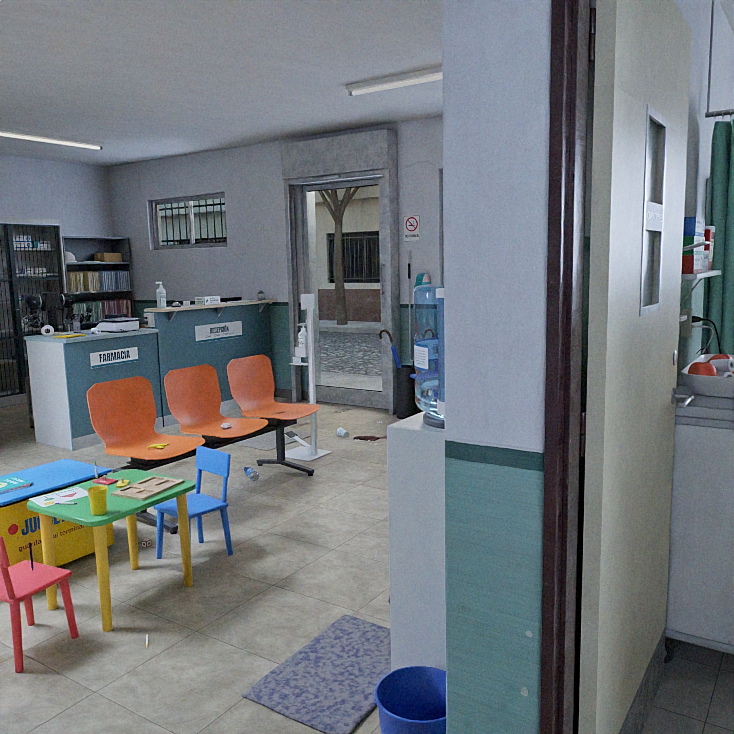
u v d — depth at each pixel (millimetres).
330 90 5076
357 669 2448
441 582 1982
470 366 1470
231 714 2226
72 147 7188
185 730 2155
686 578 2324
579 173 1352
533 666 1483
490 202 1395
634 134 1547
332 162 6525
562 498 1432
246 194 7412
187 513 3082
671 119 1880
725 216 3177
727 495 2218
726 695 2264
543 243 1347
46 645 2661
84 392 5562
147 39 3848
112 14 3458
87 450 5517
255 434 4569
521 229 1367
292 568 3286
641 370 1761
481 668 1556
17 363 7466
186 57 4195
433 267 6286
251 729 2152
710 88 3181
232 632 2725
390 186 6263
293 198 6971
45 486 3236
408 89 5100
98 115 5721
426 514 1979
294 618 2821
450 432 1519
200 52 4104
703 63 3199
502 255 1396
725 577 2255
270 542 3601
